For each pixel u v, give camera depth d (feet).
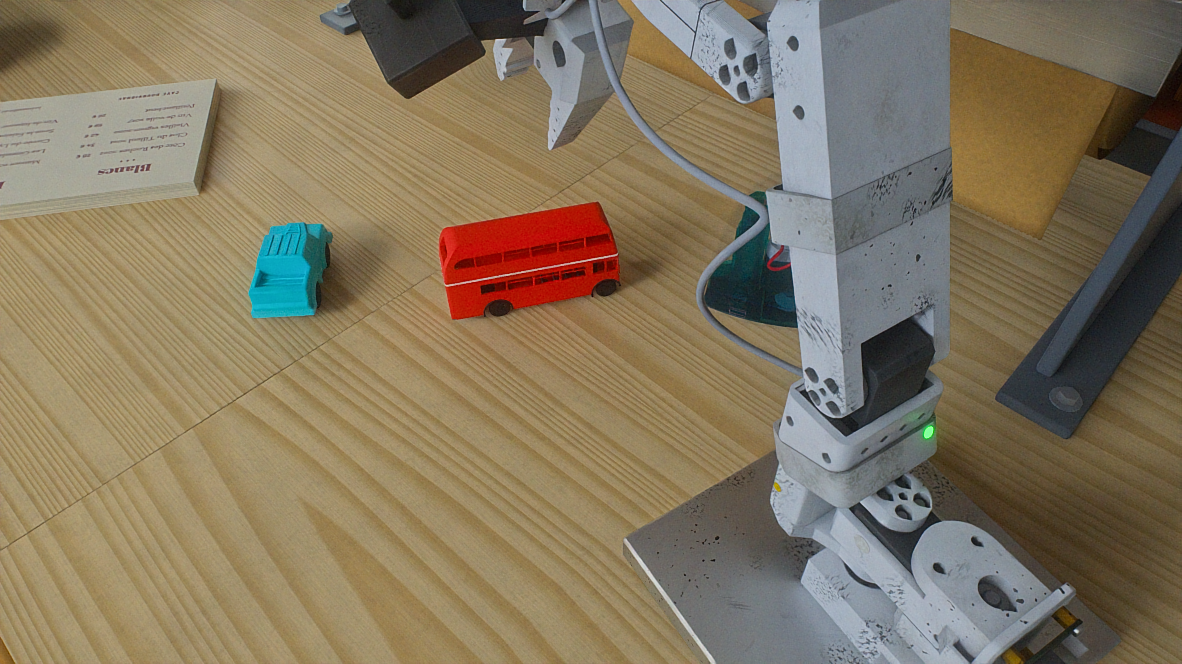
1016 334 1.659
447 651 1.237
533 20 1.227
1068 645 0.960
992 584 1.008
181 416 1.550
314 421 1.537
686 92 2.305
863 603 1.150
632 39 1.862
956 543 1.023
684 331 1.679
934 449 1.088
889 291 0.917
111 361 1.648
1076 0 1.161
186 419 1.545
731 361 1.622
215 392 1.589
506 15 1.181
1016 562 1.004
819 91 0.781
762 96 0.876
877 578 1.092
